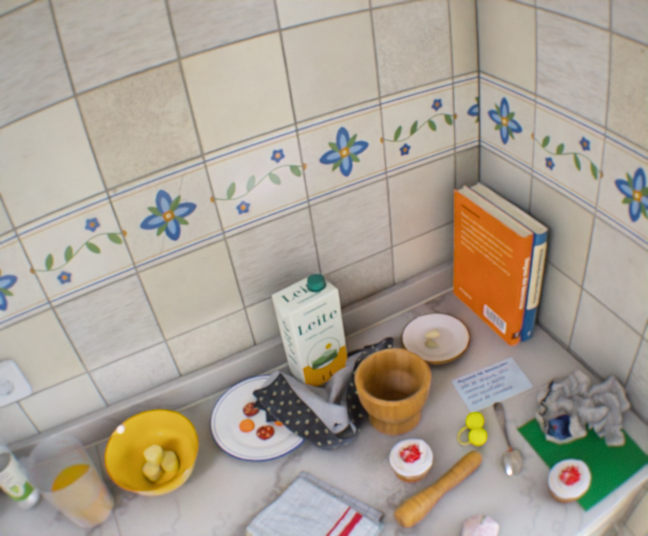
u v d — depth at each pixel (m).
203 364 1.014
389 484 0.838
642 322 0.784
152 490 0.807
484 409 0.923
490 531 0.709
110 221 0.796
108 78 0.690
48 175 0.717
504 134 0.955
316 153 0.894
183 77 0.738
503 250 0.941
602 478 0.762
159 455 0.879
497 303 1.019
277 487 0.861
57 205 0.745
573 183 0.837
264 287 0.986
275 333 1.052
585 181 0.809
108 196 0.777
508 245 0.922
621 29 0.616
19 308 0.792
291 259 0.981
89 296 0.841
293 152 0.875
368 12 0.803
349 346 1.090
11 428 0.890
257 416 0.976
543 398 0.892
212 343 0.998
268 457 0.891
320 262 1.013
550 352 0.995
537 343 1.019
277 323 1.041
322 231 0.979
